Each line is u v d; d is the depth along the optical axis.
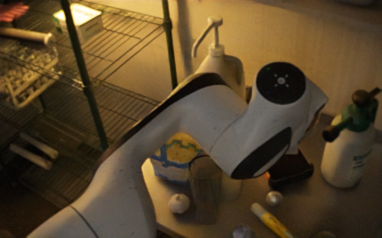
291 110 0.536
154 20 1.508
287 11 1.172
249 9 1.245
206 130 0.583
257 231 1.050
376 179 1.133
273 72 0.547
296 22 1.178
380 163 1.175
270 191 1.143
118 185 0.483
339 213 1.063
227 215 1.097
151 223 0.475
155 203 1.146
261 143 0.555
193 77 0.609
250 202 1.121
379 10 0.835
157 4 1.449
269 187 1.154
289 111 0.537
